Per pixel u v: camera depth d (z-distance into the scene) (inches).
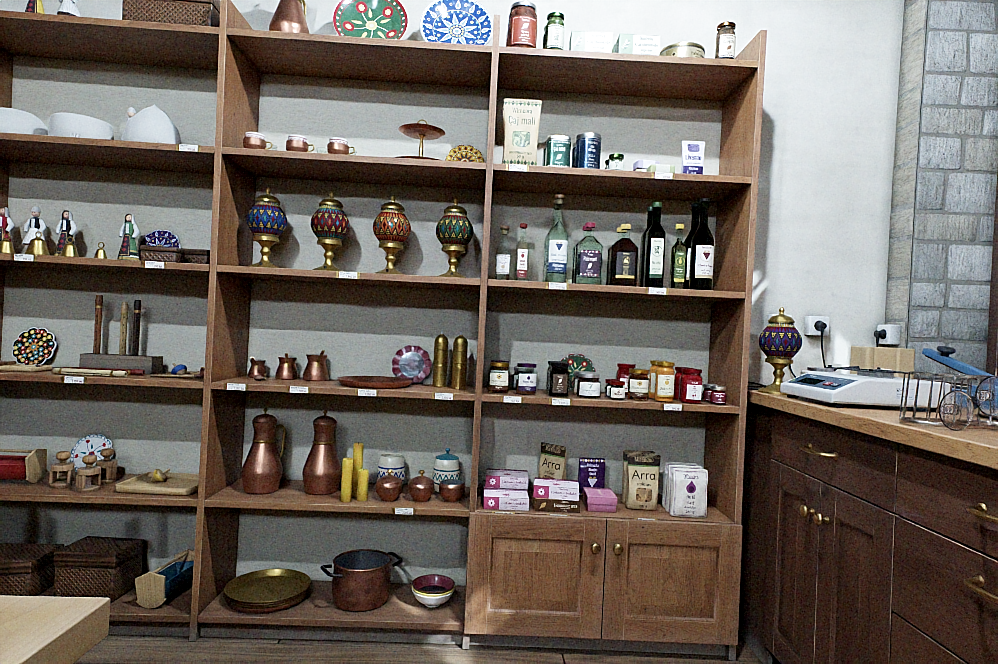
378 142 91.04
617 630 79.36
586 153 80.90
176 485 84.38
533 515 79.35
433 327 91.32
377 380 89.56
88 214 90.07
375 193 91.05
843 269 93.00
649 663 78.70
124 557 83.40
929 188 88.14
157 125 81.92
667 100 92.06
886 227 93.17
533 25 81.12
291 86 90.71
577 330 91.84
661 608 79.64
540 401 79.90
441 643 80.79
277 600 80.24
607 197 91.89
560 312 91.77
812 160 92.91
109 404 90.22
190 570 86.26
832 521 64.85
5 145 81.15
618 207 91.93
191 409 90.51
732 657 80.53
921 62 88.50
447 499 82.90
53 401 90.03
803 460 71.04
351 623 79.40
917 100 88.74
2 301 89.60
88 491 80.22
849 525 62.46
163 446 90.43
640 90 89.53
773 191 92.82
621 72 83.78
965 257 88.29
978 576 46.10
